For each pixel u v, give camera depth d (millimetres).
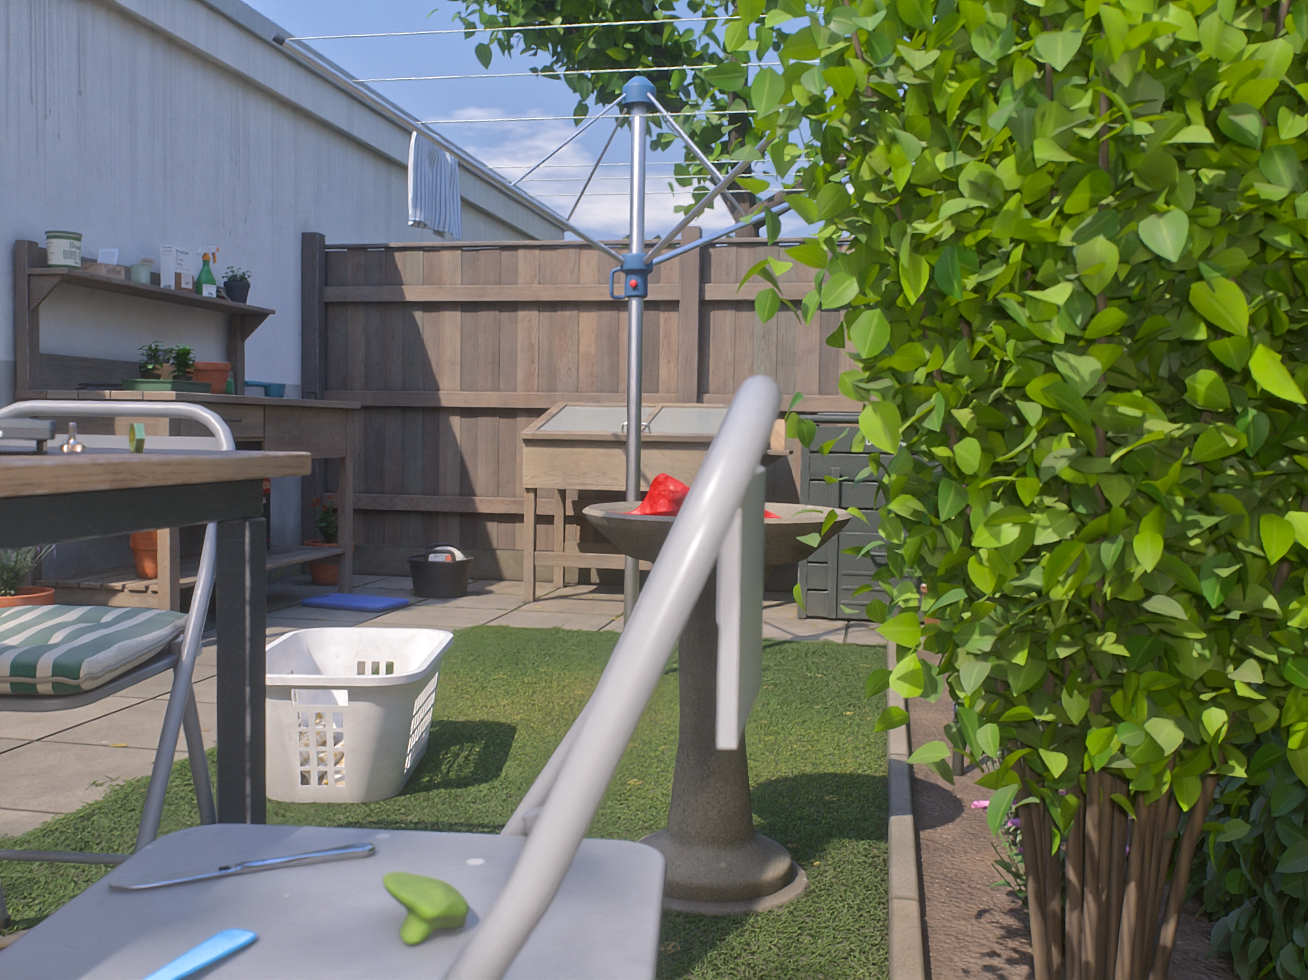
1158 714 1127
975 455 961
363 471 6125
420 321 6022
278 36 2944
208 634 4347
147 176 4769
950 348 1135
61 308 4294
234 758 1097
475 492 6016
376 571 6131
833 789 2571
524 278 5909
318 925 739
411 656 2909
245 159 5488
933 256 1016
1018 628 1092
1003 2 1059
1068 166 1021
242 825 920
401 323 6046
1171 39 867
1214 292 871
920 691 1104
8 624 1508
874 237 1117
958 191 1084
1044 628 1074
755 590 620
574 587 5785
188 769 2636
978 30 1031
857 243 1183
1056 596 992
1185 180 937
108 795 2439
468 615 4883
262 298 5670
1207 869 1808
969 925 1830
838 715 3247
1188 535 946
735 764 2004
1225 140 1076
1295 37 951
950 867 2074
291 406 4782
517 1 9555
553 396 5871
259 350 5655
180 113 4978
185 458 933
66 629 1472
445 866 841
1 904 1786
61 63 4260
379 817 2339
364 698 2380
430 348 6024
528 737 2964
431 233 7735
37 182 4156
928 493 1202
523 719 3157
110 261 4334
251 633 1093
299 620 4690
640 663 517
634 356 3565
